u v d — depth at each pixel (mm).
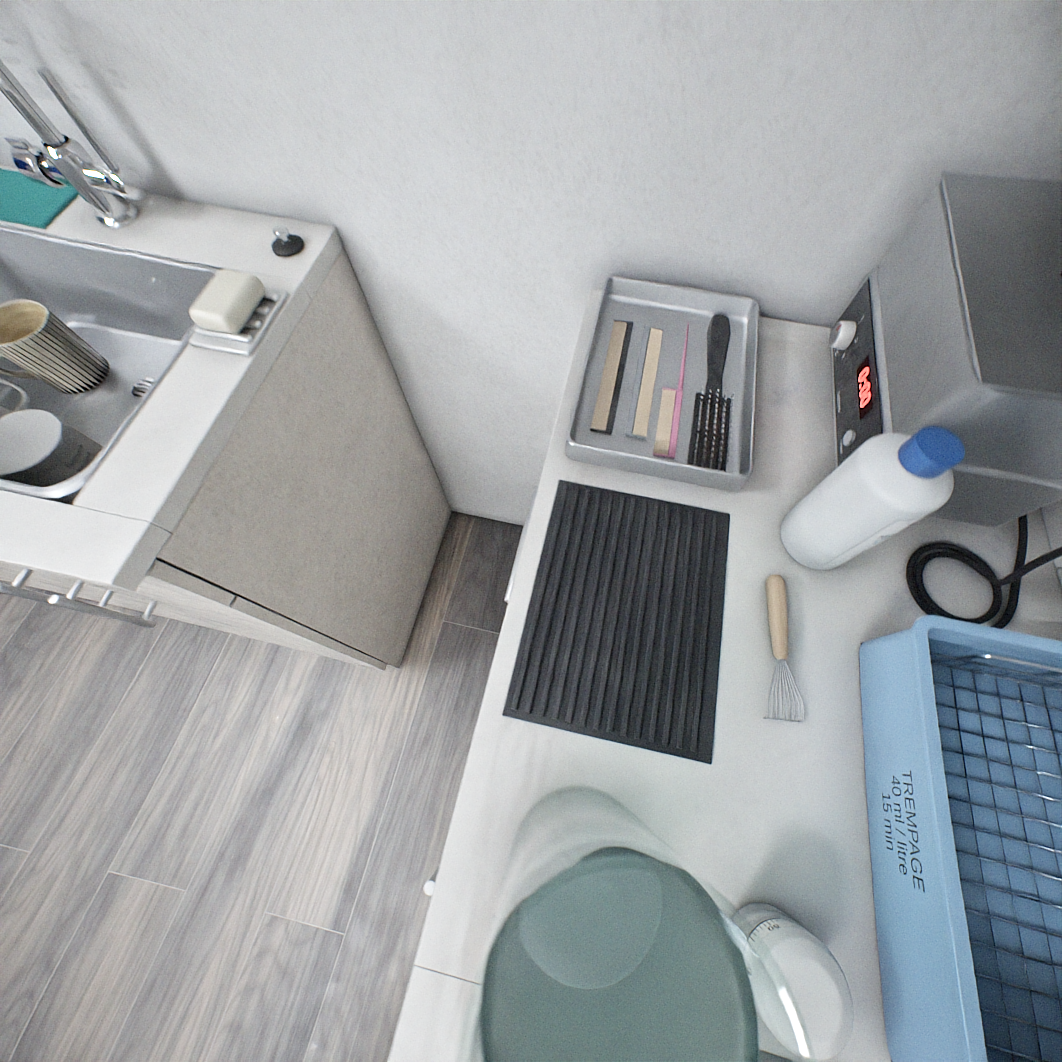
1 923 1073
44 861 1118
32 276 711
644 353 578
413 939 1056
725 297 584
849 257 545
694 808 385
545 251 623
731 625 448
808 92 429
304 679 1286
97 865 1114
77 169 592
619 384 558
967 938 286
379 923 1068
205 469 520
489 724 412
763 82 429
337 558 847
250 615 646
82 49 538
